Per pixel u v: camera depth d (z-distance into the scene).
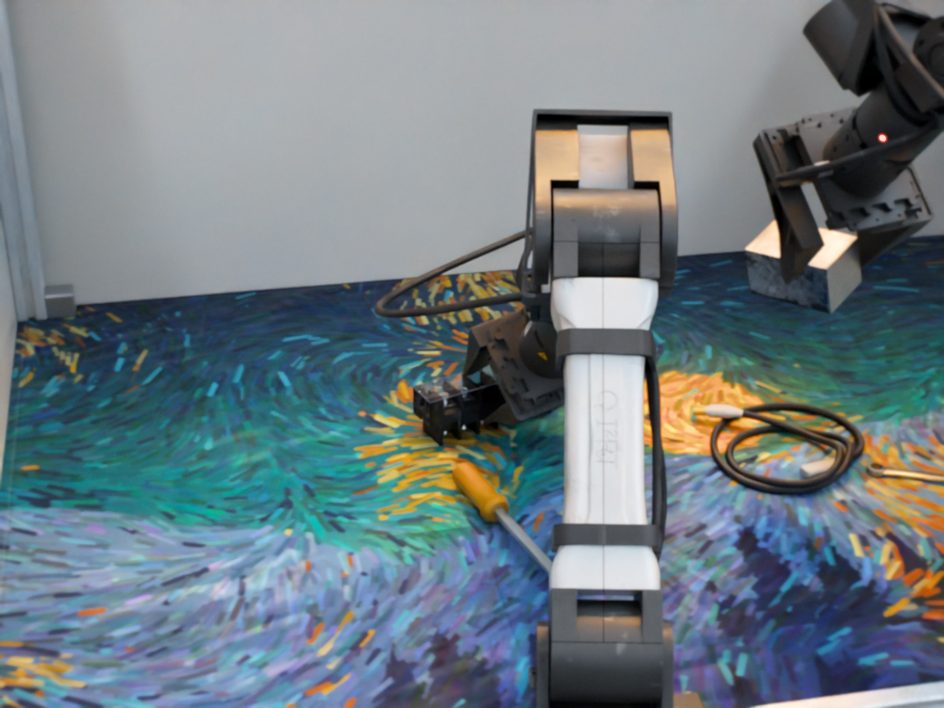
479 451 1.480
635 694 0.962
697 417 1.535
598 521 0.973
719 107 1.766
